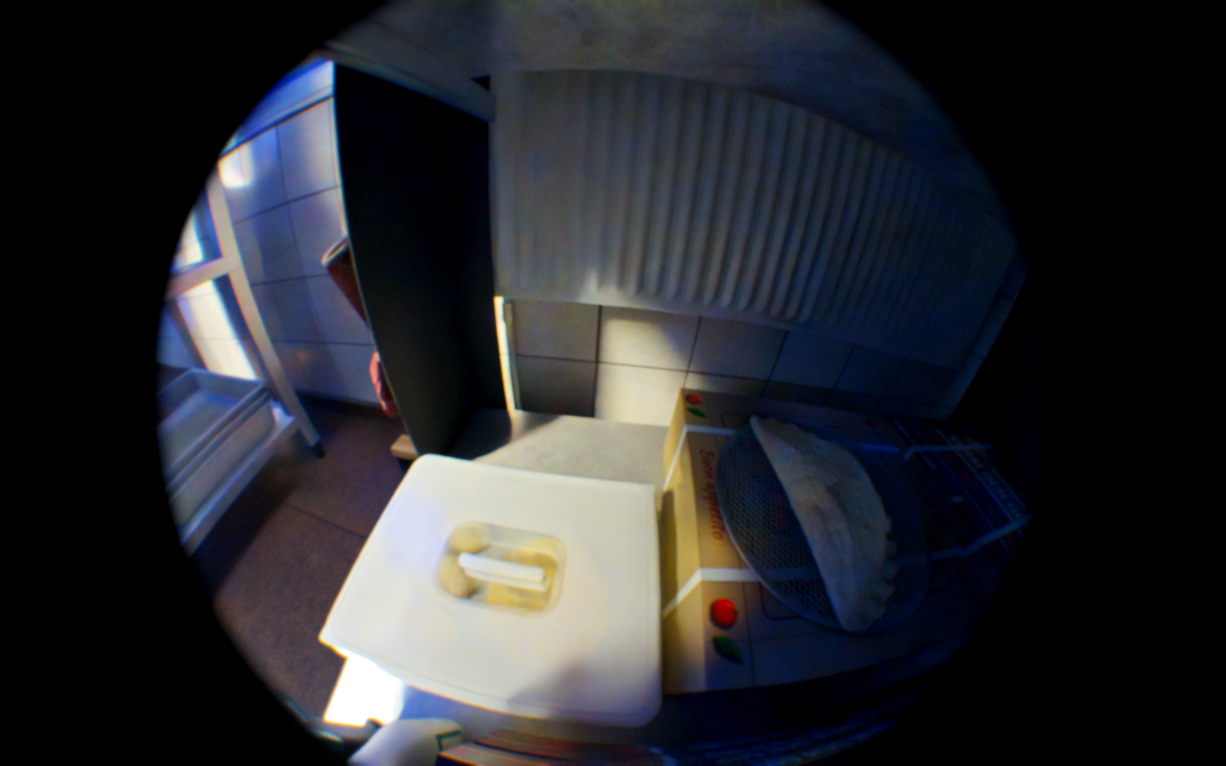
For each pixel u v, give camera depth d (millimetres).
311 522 504
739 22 105
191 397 469
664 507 453
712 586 223
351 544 494
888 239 373
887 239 374
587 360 644
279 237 471
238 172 348
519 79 296
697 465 340
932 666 191
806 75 144
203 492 303
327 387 757
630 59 187
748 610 202
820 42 97
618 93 313
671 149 353
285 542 443
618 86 306
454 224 412
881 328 469
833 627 176
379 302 296
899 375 589
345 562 458
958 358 478
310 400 802
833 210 373
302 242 486
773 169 351
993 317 439
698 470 334
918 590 187
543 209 420
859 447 371
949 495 285
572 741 192
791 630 183
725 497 299
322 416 799
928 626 153
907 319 447
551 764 112
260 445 462
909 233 361
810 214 386
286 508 510
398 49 117
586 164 375
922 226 338
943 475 320
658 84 295
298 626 319
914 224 348
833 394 644
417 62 141
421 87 169
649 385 670
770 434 348
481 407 625
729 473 332
